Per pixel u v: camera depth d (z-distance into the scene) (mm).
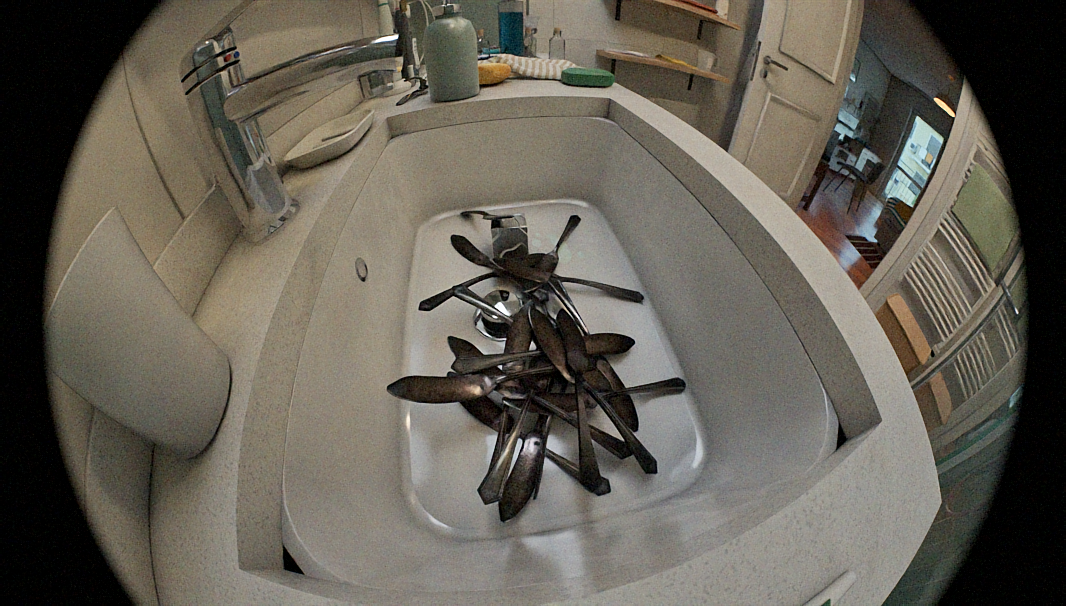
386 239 298
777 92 959
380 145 294
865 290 1134
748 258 187
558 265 370
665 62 1005
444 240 400
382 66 111
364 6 341
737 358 206
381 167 298
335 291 190
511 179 419
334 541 103
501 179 416
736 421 204
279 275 136
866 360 101
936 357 584
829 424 112
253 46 123
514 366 261
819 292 130
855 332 113
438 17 238
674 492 213
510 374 233
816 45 644
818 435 116
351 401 183
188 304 113
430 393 204
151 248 80
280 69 87
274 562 68
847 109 2207
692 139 255
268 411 104
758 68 868
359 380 201
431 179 392
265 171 135
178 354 61
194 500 57
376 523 151
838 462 77
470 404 261
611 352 283
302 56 90
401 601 64
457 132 352
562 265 370
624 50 1109
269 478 90
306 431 129
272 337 117
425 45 262
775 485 110
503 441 232
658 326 315
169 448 54
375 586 79
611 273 363
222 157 101
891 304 756
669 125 278
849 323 116
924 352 589
